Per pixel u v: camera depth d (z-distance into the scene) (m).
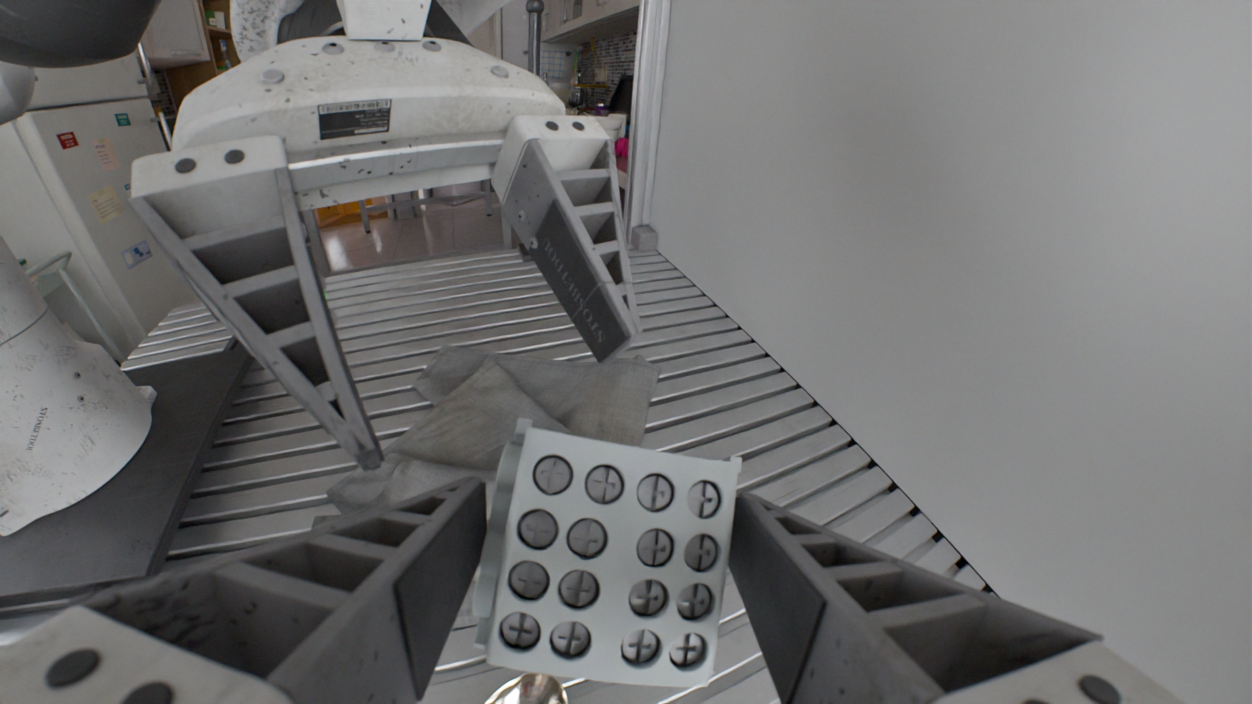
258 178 0.065
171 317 0.465
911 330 0.314
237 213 0.068
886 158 0.300
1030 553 0.223
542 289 0.601
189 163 0.056
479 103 0.105
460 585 0.070
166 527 0.198
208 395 0.307
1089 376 0.183
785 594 0.061
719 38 0.457
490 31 4.074
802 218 0.412
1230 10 0.080
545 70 2.964
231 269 0.064
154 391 0.292
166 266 1.055
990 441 0.255
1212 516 0.118
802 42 0.343
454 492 0.078
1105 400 0.175
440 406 0.378
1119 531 0.165
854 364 0.382
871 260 0.341
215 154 0.060
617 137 1.497
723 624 0.253
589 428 0.369
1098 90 0.145
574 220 0.107
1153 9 0.107
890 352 0.339
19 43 0.057
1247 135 0.089
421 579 0.053
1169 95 0.115
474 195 3.206
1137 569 0.153
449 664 0.204
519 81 0.113
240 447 0.306
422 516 0.065
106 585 0.156
